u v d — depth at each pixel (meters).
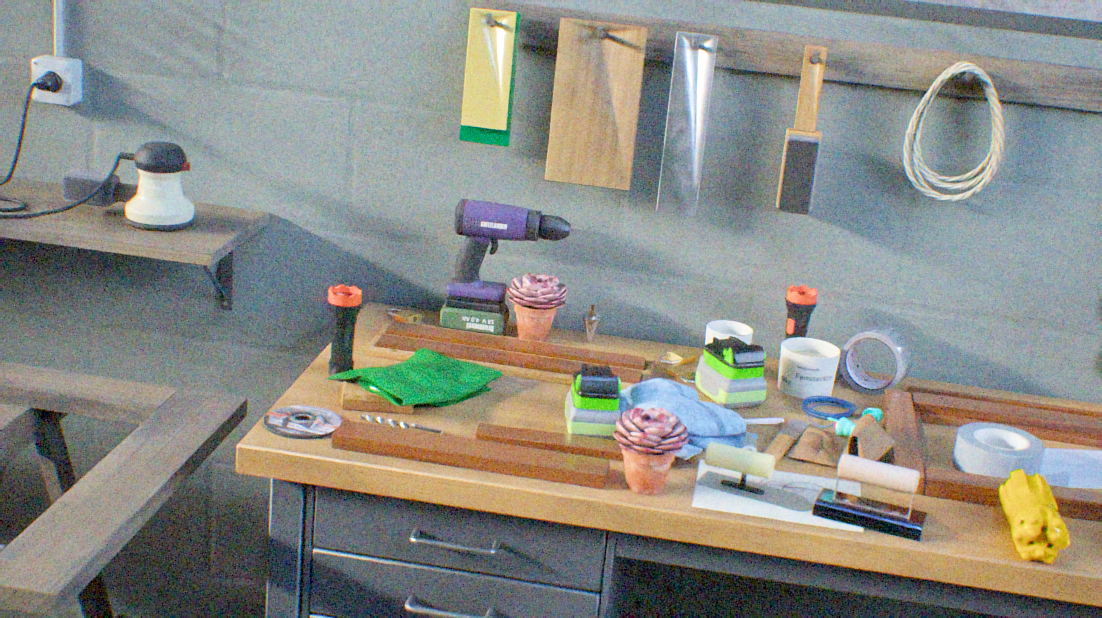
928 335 2.774
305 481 2.242
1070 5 2.576
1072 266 2.699
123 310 3.011
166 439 2.468
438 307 2.907
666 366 2.716
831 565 2.201
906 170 2.659
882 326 2.685
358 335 2.722
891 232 2.732
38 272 3.017
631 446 2.190
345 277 2.919
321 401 2.424
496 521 2.260
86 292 3.013
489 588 2.293
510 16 2.669
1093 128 2.627
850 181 2.717
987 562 2.114
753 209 2.759
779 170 2.731
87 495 2.259
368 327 2.766
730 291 2.809
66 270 3.006
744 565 2.222
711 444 2.254
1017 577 2.113
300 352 2.978
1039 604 2.168
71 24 2.860
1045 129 2.640
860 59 2.637
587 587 2.267
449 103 2.790
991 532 2.195
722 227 2.777
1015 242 2.702
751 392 2.545
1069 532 2.219
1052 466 2.445
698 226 2.783
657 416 2.211
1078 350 2.740
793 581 2.217
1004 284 2.727
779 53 2.655
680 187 2.718
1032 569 2.106
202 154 2.893
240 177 2.894
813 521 2.171
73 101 2.864
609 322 2.862
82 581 2.064
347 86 2.811
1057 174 2.658
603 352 2.701
